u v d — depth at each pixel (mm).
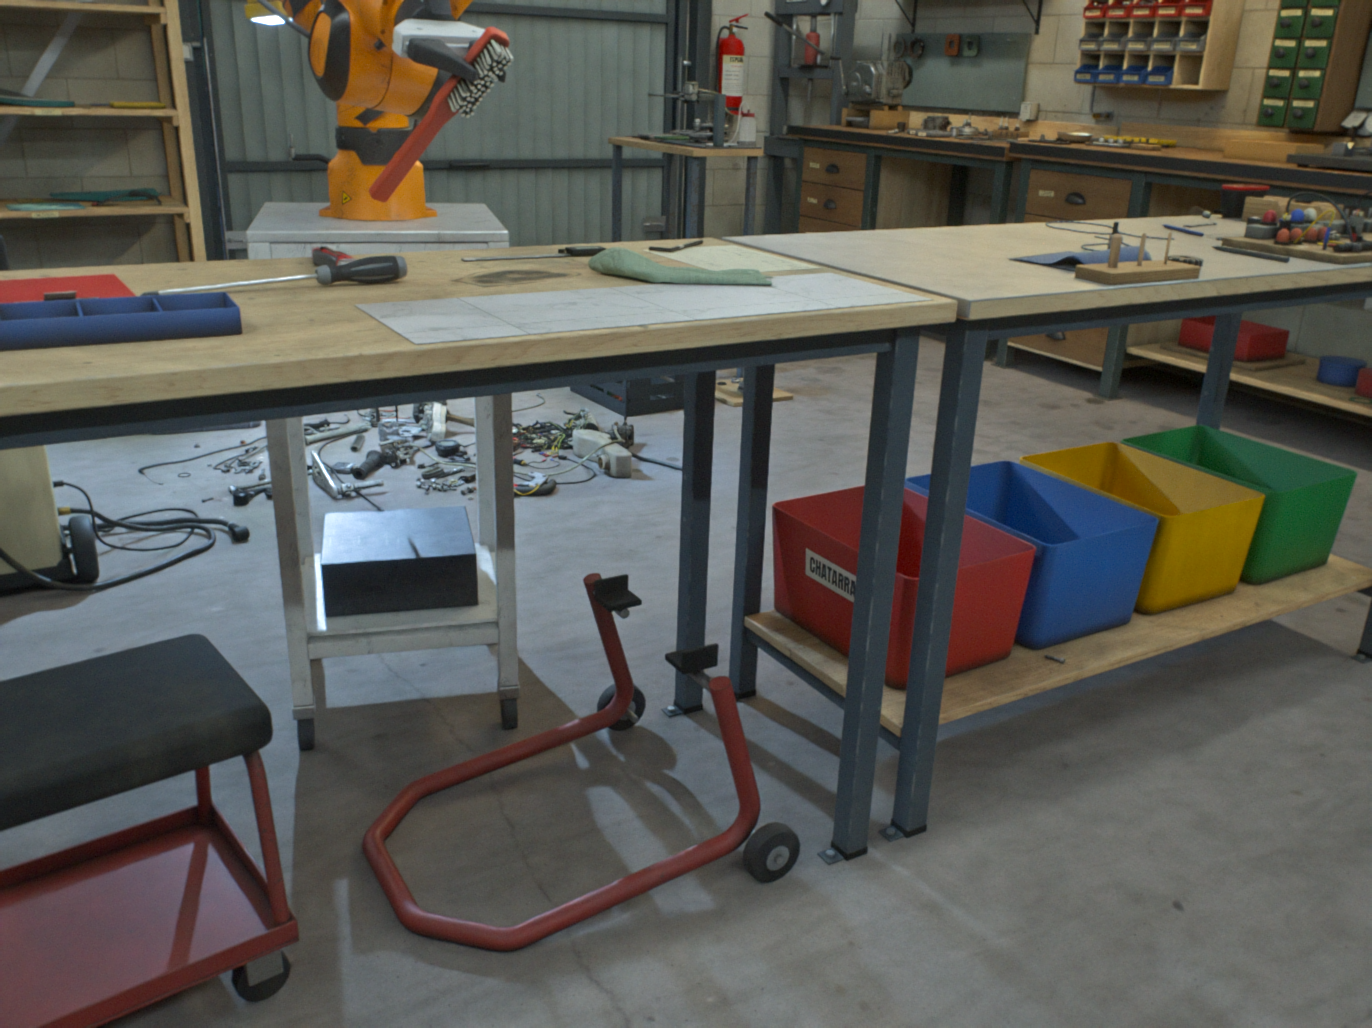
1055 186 4532
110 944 1436
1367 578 2447
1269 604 2306
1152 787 2012
